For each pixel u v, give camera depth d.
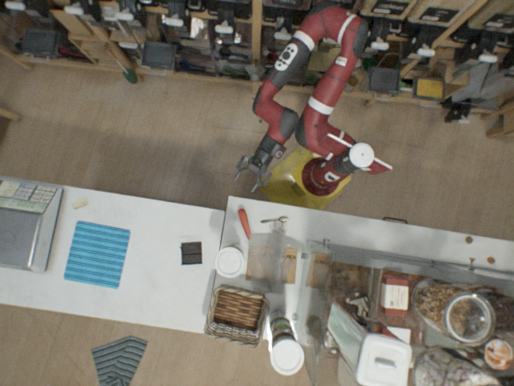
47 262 1.389
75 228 1.425
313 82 2.194
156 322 1.405
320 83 1.166
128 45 1.878
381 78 1.757
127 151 2.292
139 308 1.407
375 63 2.151
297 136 1.275
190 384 2.176
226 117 2.335
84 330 2.182
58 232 1.423
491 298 0.934
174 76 2.184
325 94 1.157
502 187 2.360
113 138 2.296
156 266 1.424
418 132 2.374
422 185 2.342
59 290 1.402
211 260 1.434
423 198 2.334
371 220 1.473
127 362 2.169
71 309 1.398
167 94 2.335
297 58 1.118
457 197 2.343
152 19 1.802
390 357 0.687
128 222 1.436
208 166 2.302
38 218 1.294
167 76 2.196
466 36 1.366
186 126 2.320
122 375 2.158
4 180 1.384
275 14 1.351
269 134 1.120
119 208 1.440
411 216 2.320
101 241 1.424
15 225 1.289
